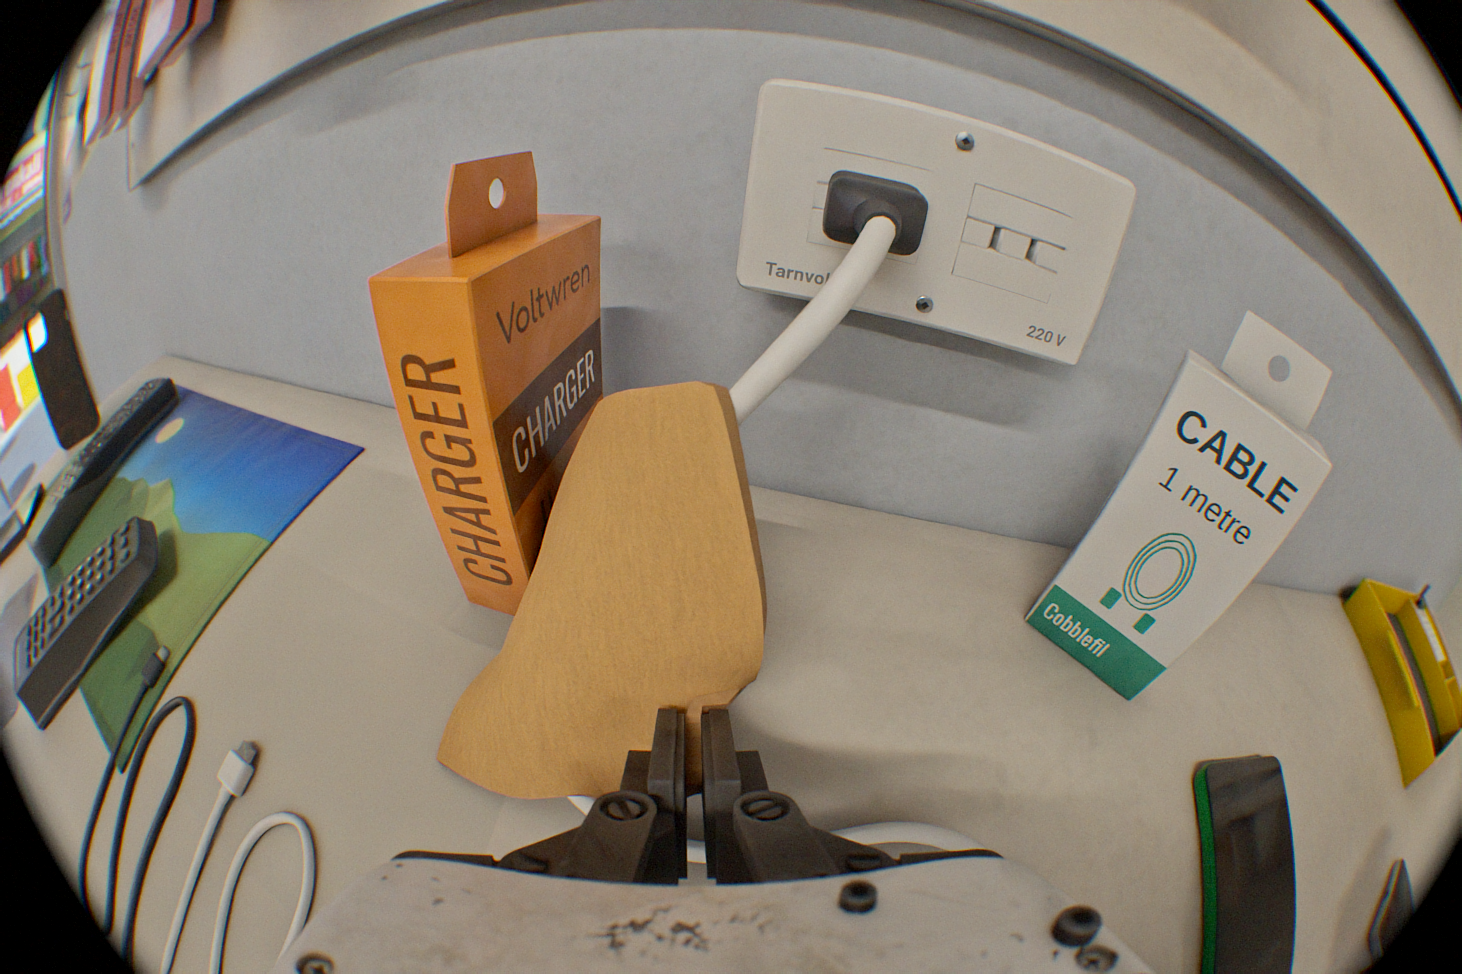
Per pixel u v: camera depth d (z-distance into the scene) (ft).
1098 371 0.592
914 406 0.687
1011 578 0.697
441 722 0.422
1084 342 0.467
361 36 0.382
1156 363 0.559
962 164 0.391
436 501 0.440
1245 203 0.378
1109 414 0.624
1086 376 0.601
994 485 0.739
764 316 0.648
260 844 0.224
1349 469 0.518
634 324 0.686
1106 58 0.324
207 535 0.493
